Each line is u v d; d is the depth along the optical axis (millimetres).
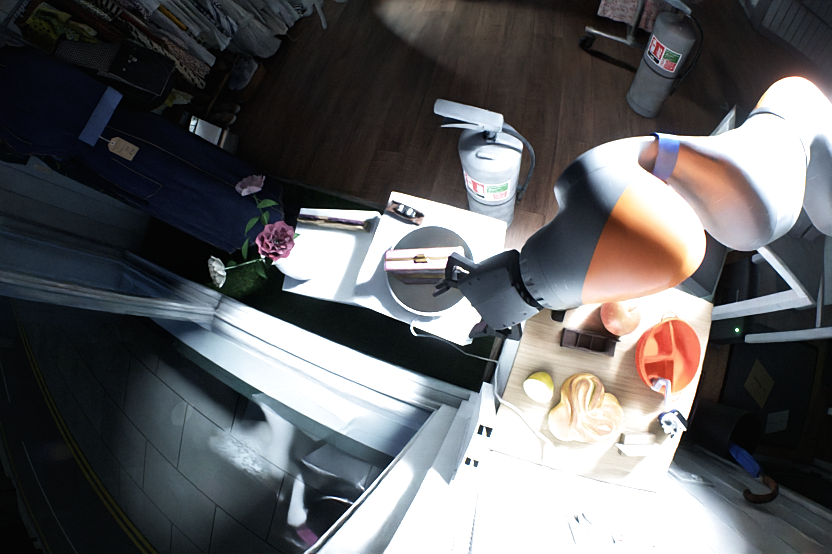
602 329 544
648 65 918
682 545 225
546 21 1459
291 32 2253
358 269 1142
